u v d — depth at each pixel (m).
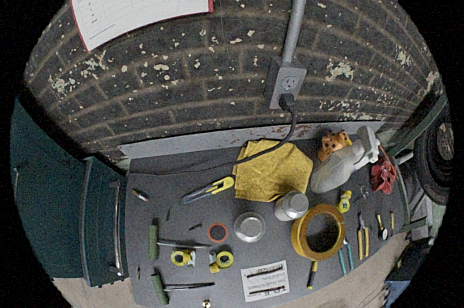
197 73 0.264
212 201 0.407
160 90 0.284
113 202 0.459
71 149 0.367
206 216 0.385
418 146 0.398
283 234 0.357
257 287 0.281
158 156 0.475
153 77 0.250
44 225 0.118
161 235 0.351
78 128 0.296
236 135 0.436
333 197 0.401
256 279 0.294
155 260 0.311
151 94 0.287
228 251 0.335
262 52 0.239
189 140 0.425
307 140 0.509
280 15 0.174
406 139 0.366
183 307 0.240
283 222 0.374
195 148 0.468
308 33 0.198
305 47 0.226
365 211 0.364
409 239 0.735
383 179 0.355
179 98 0.314
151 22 0.140
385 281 0.541
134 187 0.418
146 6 0.114
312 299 0.744
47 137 0.192
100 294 0.595
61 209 0.213
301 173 0.409
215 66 0.257
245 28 0.194
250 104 0.362
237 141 0.466
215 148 0.485
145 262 0.303
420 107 0.382
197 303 0.252
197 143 0.445
